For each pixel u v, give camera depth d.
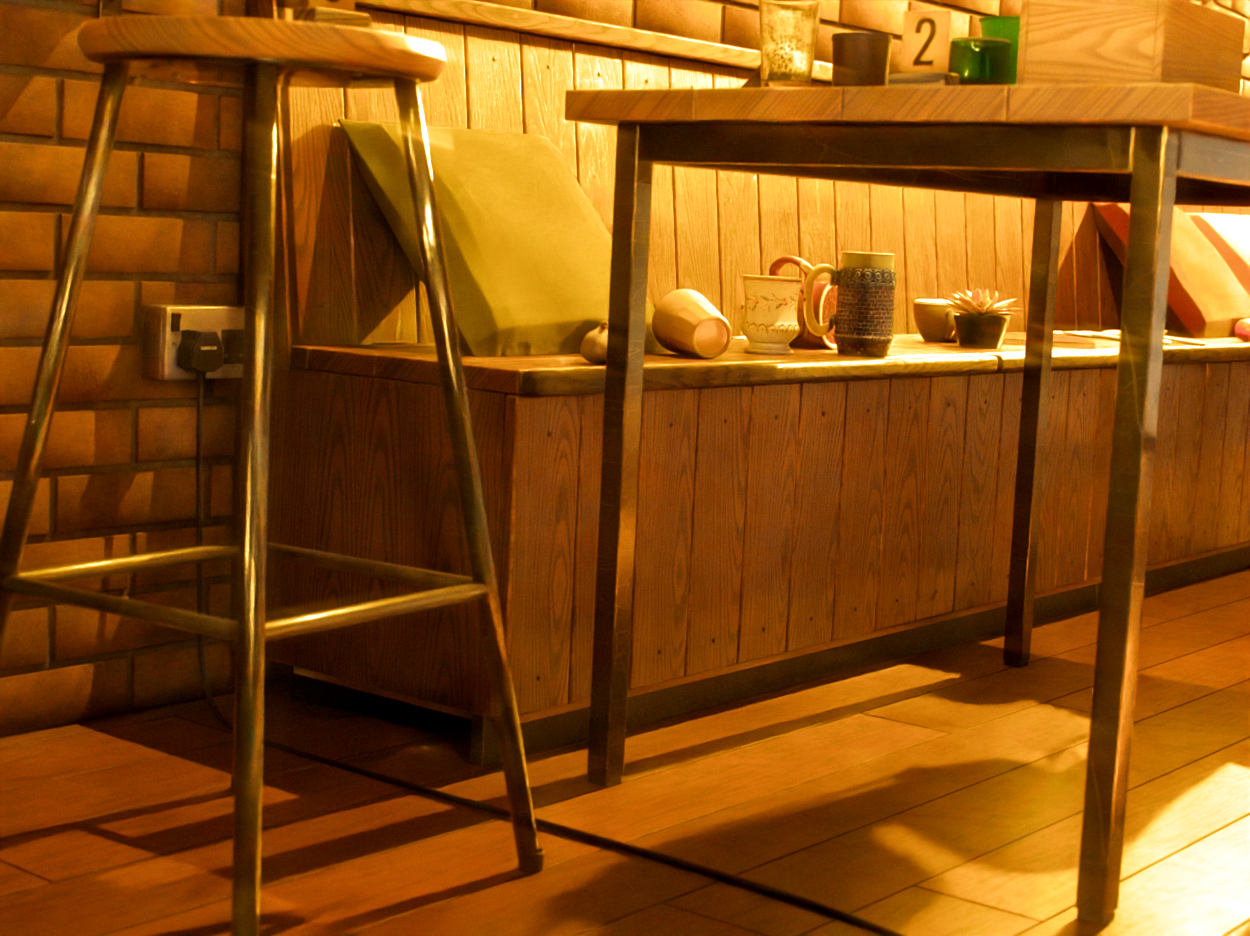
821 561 2.658
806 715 2.532
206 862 1.844
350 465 2.319
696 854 1.940
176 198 2.340
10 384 2.191
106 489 2.308
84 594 1.679
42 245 2.203
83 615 2.302
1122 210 4.039
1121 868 1.957
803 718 2.515
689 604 2.437
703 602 2.457
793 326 2.656
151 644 2.385
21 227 2.180
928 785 2.229
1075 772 2.313
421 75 1.707
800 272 3.229
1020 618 2.873
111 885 1.767
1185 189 2.683
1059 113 1.721
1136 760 2.382
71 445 2.263
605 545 2.136
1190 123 1.662
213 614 2.455
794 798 2.152
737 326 3.090
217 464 2.440
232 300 2.423
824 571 2.667
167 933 1.657
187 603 2.421
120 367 2.305
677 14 3.039
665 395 2.350
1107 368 3.280
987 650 2.998
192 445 2.400
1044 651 3.010
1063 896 1.863
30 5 2.162
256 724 1.564
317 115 2.410
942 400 2.864
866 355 2.704
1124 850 2.017
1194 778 2.310
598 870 1.877
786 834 2.020
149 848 1.876
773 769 2.266
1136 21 1.743
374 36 1.620
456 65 2.600
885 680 2.757
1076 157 1.757
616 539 2.125
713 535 2.458
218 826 1.954
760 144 1.974
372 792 2.098
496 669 1.829
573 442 2.228
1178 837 2.071
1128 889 1.893
